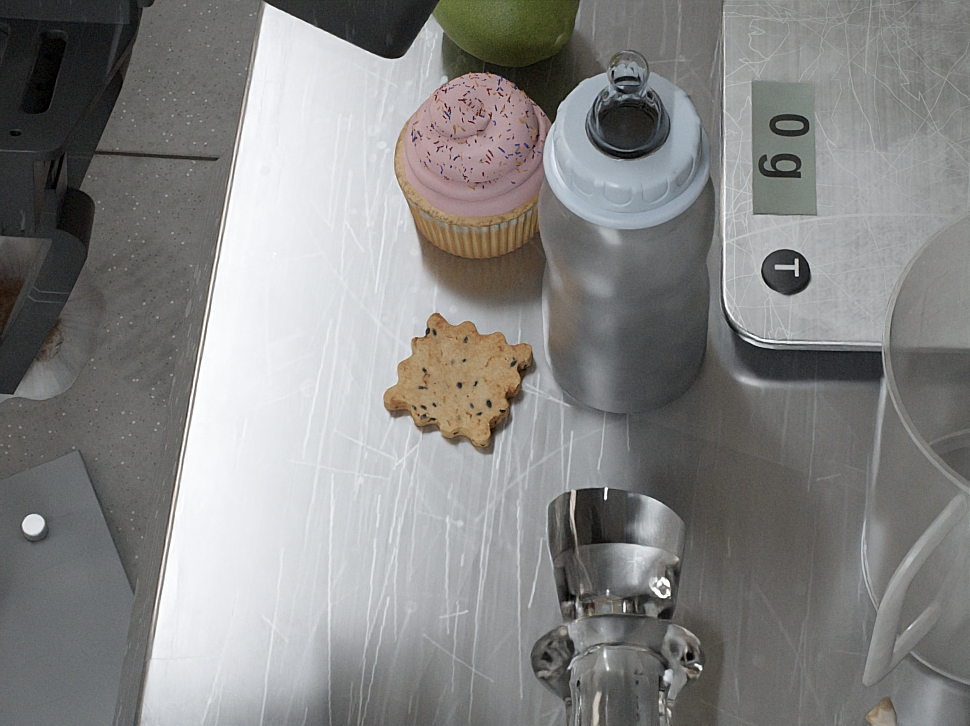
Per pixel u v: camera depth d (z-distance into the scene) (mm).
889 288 914
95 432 1826
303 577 889
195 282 1056
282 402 923
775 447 906
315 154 975
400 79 990
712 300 936
